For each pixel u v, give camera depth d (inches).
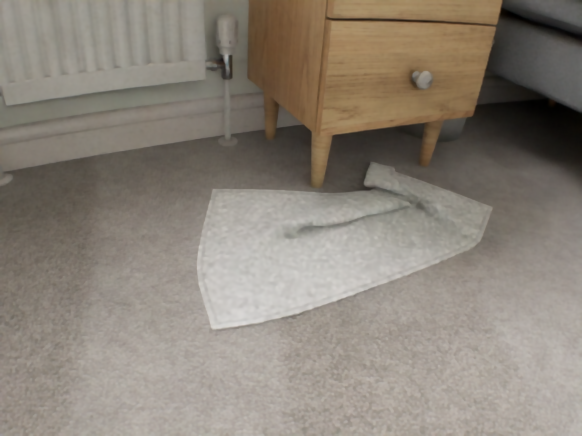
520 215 31.46
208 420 16.72
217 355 19.52
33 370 17.67
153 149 36.62
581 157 42.25
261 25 32.22
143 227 27.30
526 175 37.33
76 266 23.73
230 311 21.69
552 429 16.63
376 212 29.37
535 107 55.42
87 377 17.79
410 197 30.49
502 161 39.41
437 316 22.38
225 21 31.73
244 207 29.71
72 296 21.77
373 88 27.22
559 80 34.16
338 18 23.40
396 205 30.08
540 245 28.32
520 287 24.58
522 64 37.31
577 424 16.76
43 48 26.96
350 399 17.99
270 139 39.59
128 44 29.44
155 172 33.31
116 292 22.33
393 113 29.19
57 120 32.37
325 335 20.96
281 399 17.81
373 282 24.17
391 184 30.94
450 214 29.12
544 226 30.39
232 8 34.11
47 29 26.24
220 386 18.14
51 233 26.05
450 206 31.57
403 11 24.91
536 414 17.33
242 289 23.08
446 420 17.19
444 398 18.13
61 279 22.74
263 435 16.35
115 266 24.03
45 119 32.09
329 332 21.14
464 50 28.87
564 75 33.58
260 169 34.71
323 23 24.03
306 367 19.30
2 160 31.56
